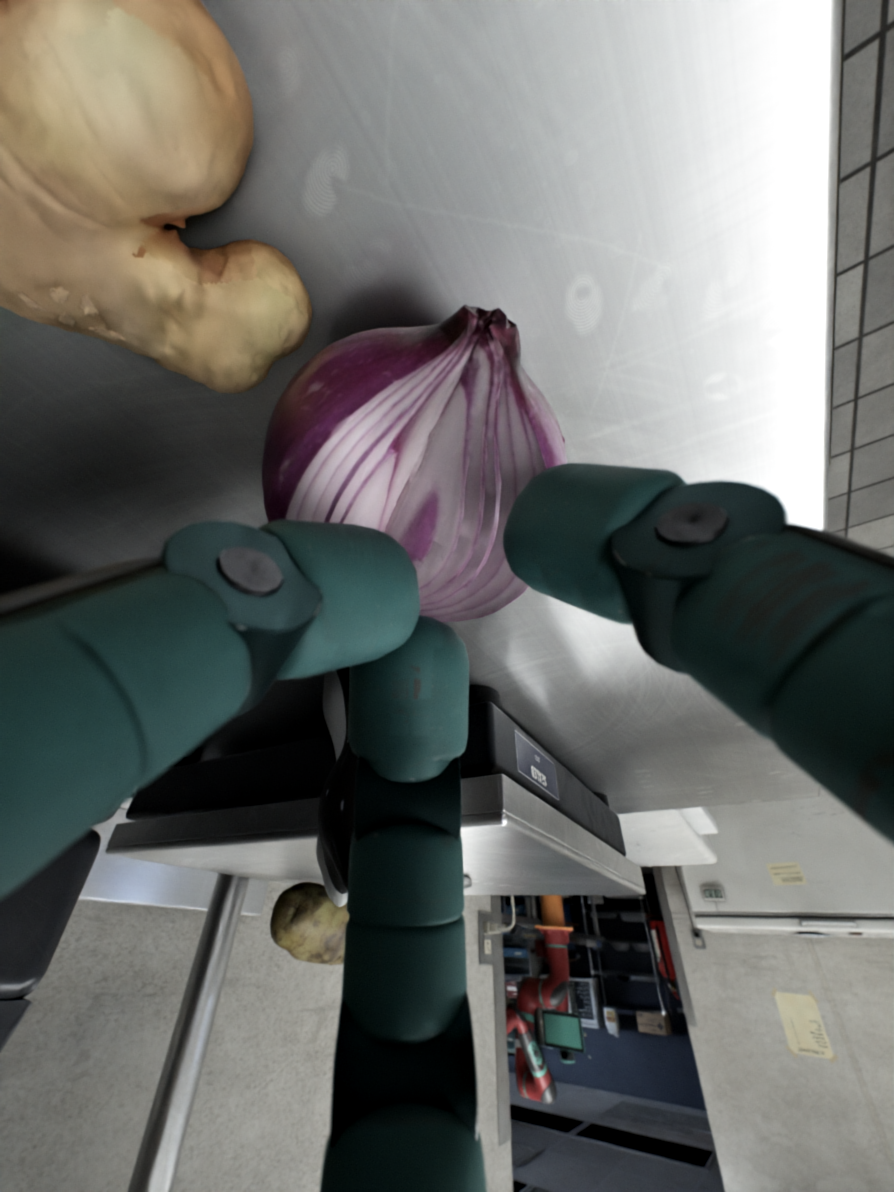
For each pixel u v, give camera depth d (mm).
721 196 91
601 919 6979
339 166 90
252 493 158
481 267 102
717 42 76
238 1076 617
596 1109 5251
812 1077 2616
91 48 60
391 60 79
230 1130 590
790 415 127
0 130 64
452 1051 59
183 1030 382
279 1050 672
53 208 71
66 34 59
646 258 100
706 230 95
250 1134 607
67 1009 499
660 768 367
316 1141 676
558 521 60
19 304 82
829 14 73
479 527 99
